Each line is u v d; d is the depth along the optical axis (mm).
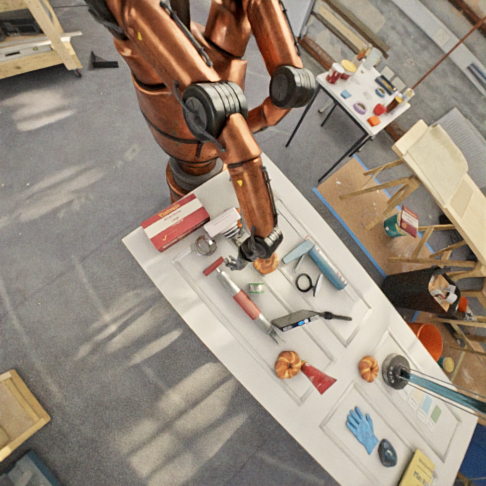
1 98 1370
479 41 1353
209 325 679
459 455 773
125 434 1077
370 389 753
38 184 1299
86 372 1112
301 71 405
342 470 649
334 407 701
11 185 1249
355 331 798
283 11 377
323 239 869
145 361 1213
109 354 1170
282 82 414
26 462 893
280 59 400
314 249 783
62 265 1223
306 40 2373
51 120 1432
